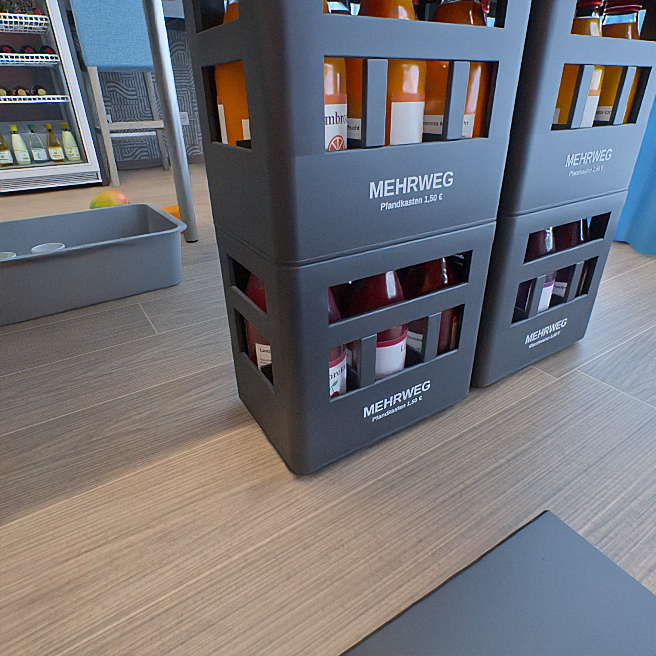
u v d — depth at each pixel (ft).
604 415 2.146
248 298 1.751
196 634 1.302
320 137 1.236
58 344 2.852
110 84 8.985
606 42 1.751
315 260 1.390
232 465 1.895
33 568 1.493
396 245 1.554
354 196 1.375
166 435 2.069
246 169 1.375
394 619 1.270
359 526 1.618
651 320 3.016
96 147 7.631
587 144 1.951
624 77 1.916
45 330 3.027
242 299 1.767
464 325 1.964
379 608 1.359
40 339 2.915
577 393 2.305
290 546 1.551
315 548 1.542
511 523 1.619
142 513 1.684
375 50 1.222
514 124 1.725
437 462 1.891
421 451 1.951
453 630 1.240
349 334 1.601
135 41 7.203
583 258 2.337
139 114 9.470
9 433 2.099
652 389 2.325
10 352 2.771
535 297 2.218
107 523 1.646
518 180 1.802
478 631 1.237
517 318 2.366
